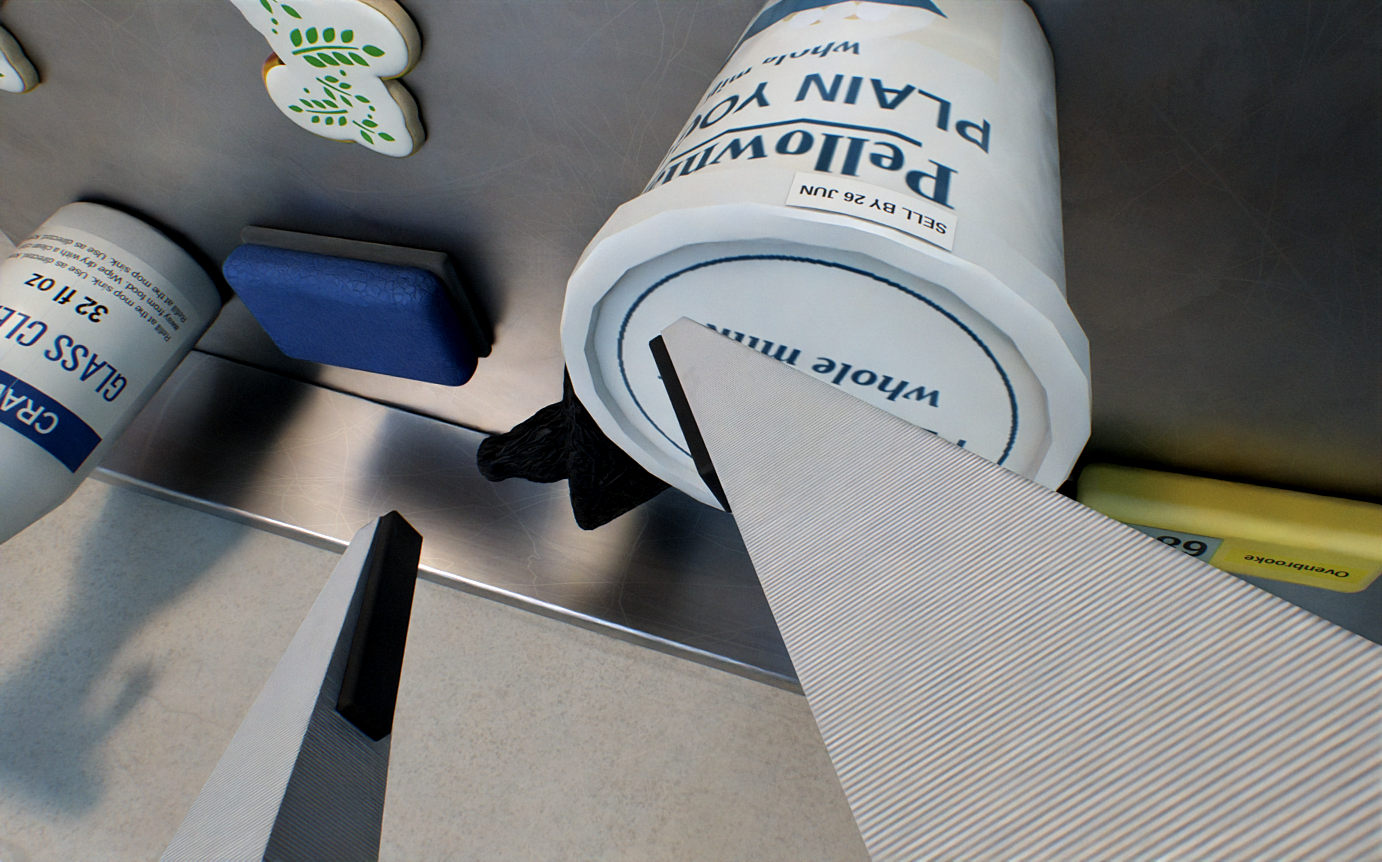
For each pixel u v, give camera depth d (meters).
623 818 0.421
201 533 0.484
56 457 0.383
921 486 0.054
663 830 0.419
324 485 0.482
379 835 0.072
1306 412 0.320
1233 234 0.268
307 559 0.481
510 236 0.363
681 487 0.237
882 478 0.057
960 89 0.184
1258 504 0.349
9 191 0.441
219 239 0.424
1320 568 0.349
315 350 0.423
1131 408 0.344
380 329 0.391
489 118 0.314
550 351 0.424
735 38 0.261
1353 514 0.341
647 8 0.261
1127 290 0.297
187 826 0.070
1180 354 0.314
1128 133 0.251
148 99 0.356
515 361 0.440
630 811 0.423
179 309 0.432
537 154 0.321
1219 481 0.358
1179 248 0.278
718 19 0.258
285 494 0.477
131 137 0.379
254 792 0.068
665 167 0.188
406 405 0.511
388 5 0.281
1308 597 0.415
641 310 0.185
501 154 0.326
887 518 0.053
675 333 0.099
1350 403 0.310
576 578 0.463
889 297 0.162
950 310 0.160
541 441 0.383
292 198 0.382
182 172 0.389
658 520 0.487
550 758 0.433
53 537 0.476
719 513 0.492
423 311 0.375
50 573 0.465
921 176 0.162
